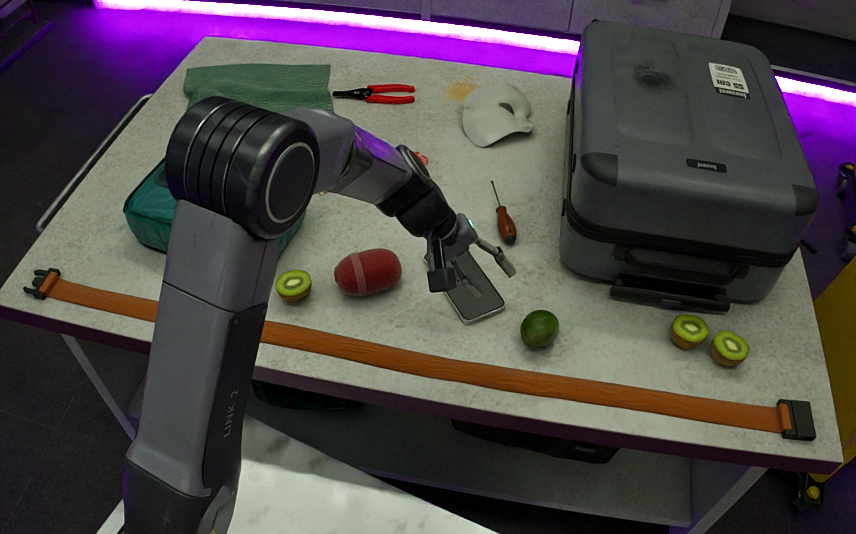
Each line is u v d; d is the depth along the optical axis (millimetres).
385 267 962
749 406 867
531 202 1138
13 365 1509
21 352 1537
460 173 1185
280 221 429
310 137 429
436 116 1301
